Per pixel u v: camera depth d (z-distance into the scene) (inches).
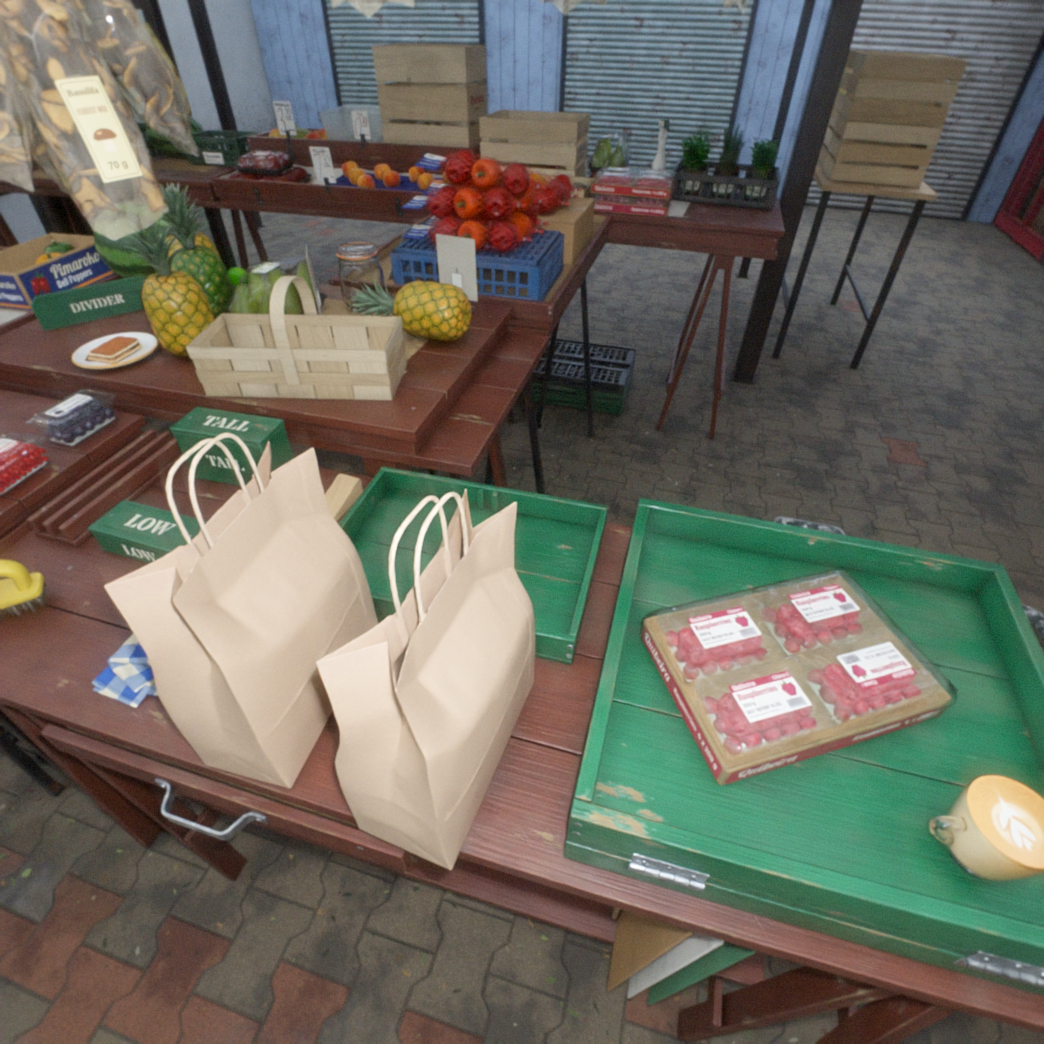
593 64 220.78
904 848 21.56
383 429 40.19
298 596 24.01
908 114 96.57
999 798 20.05
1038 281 170.31
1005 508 89.77
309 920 48.05
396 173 91.74
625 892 22.49
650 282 162.06
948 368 125.62
